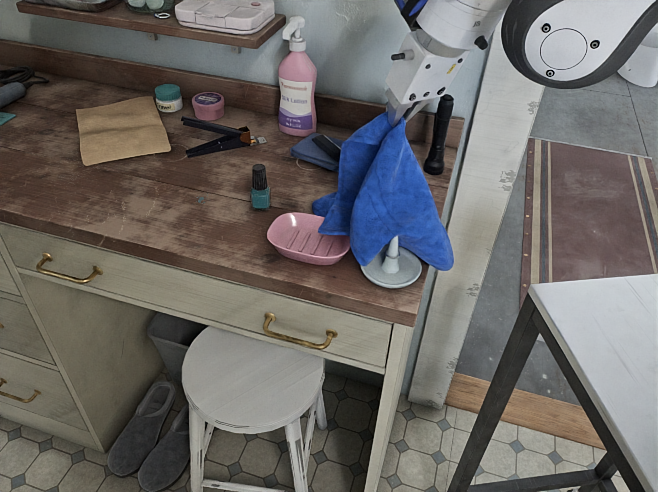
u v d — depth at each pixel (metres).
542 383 1.626
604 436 0.611
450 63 0.589
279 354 1.125
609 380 0.633
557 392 1.603
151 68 1.114
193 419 1.067
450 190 1.096
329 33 0.968
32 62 1.202
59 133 1.010
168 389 1.550
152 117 1.053
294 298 0.779
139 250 0.787
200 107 1.047
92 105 1.100
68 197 0.858
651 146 2.765
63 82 1.178
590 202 2.355
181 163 0.945
